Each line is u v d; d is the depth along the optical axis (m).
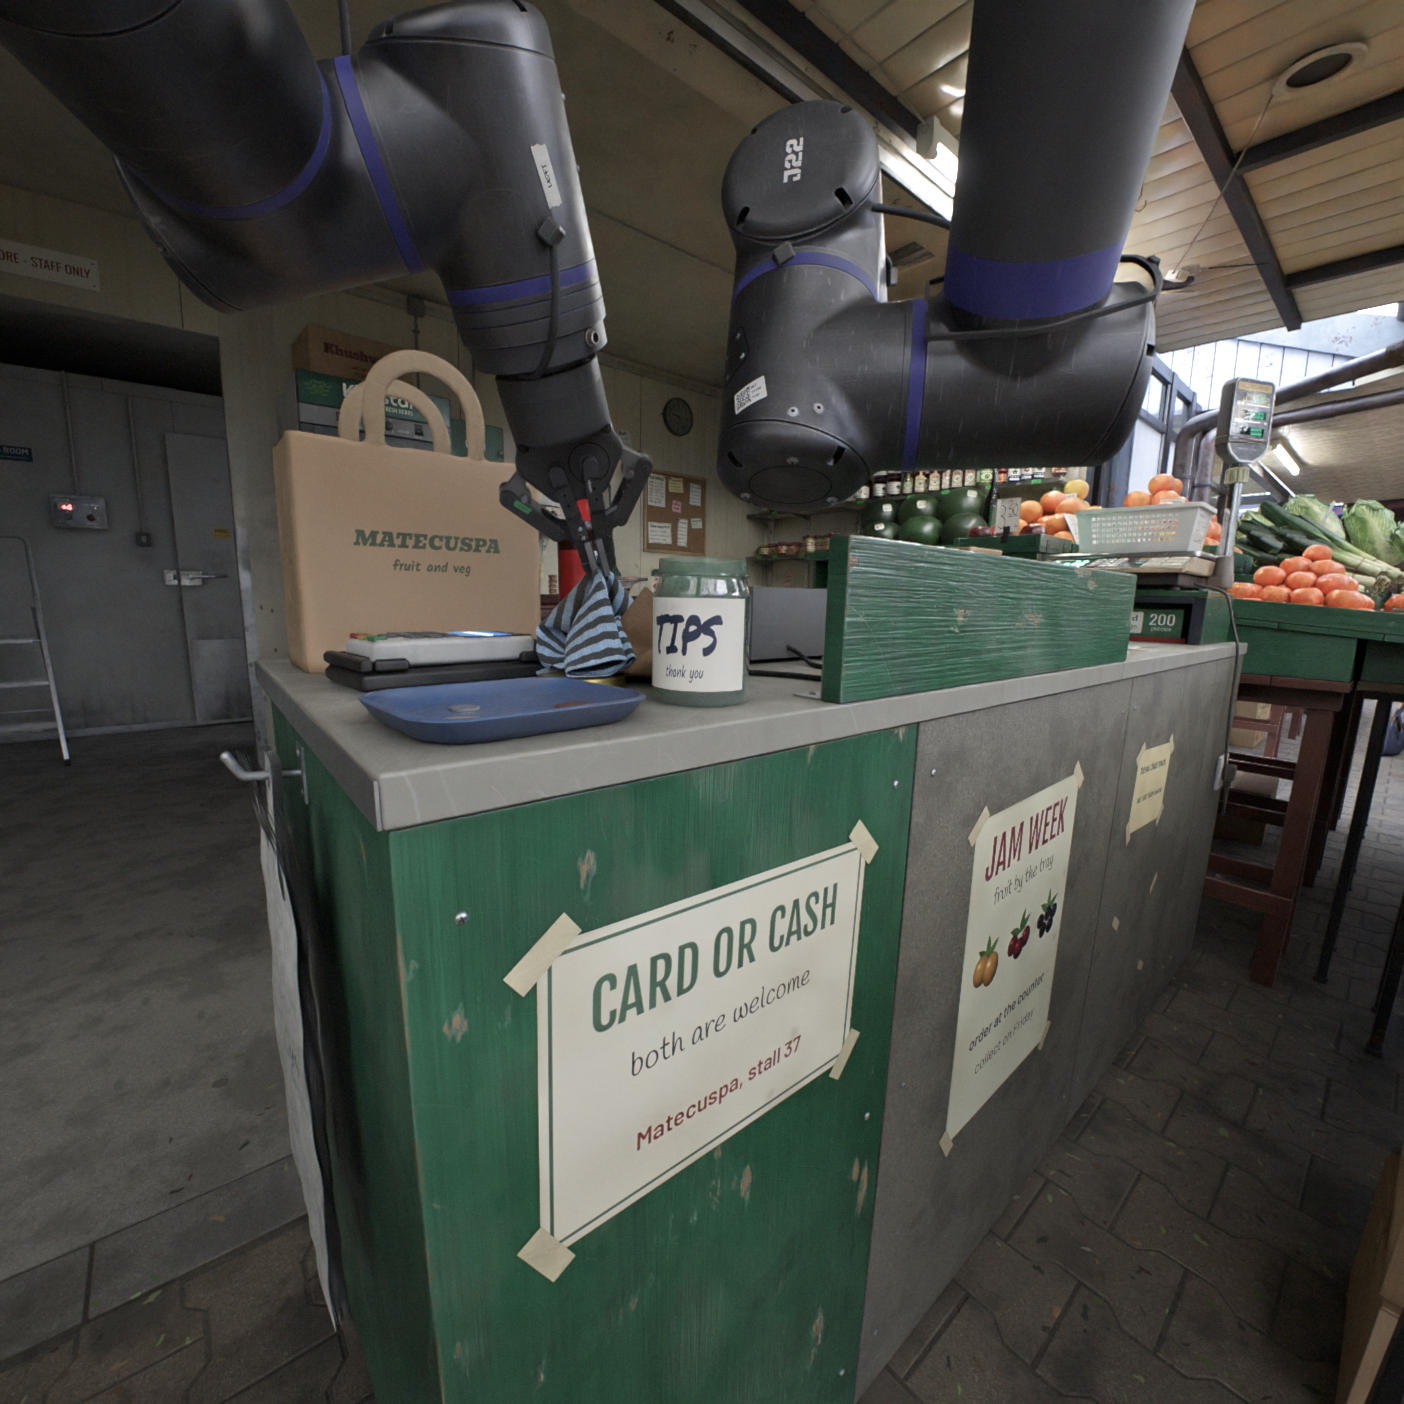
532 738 0.336
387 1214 0.443
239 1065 1.235
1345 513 2.606
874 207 0.375
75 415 3.744
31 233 2.255
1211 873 2.236
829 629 0.467
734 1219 0.485
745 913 0.437
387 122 0.304
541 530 0.503
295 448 0.550
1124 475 3.108
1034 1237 0.924
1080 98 0.240
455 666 0.526
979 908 0.694
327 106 0.278
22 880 1.983
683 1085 0.422
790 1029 0.493
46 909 1.808
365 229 0.329
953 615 0.554
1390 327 3.170
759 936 0.450
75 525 3.780
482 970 0.313
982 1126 0.813
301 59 0.249
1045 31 0.230
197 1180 0.982
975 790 0.644
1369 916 1.917
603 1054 0.372
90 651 3.957
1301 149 1.631
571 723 0.351
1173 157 1.767
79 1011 1.371
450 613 0.662
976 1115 0.792
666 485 4.297
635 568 4.249
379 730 0.348
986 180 0.278
